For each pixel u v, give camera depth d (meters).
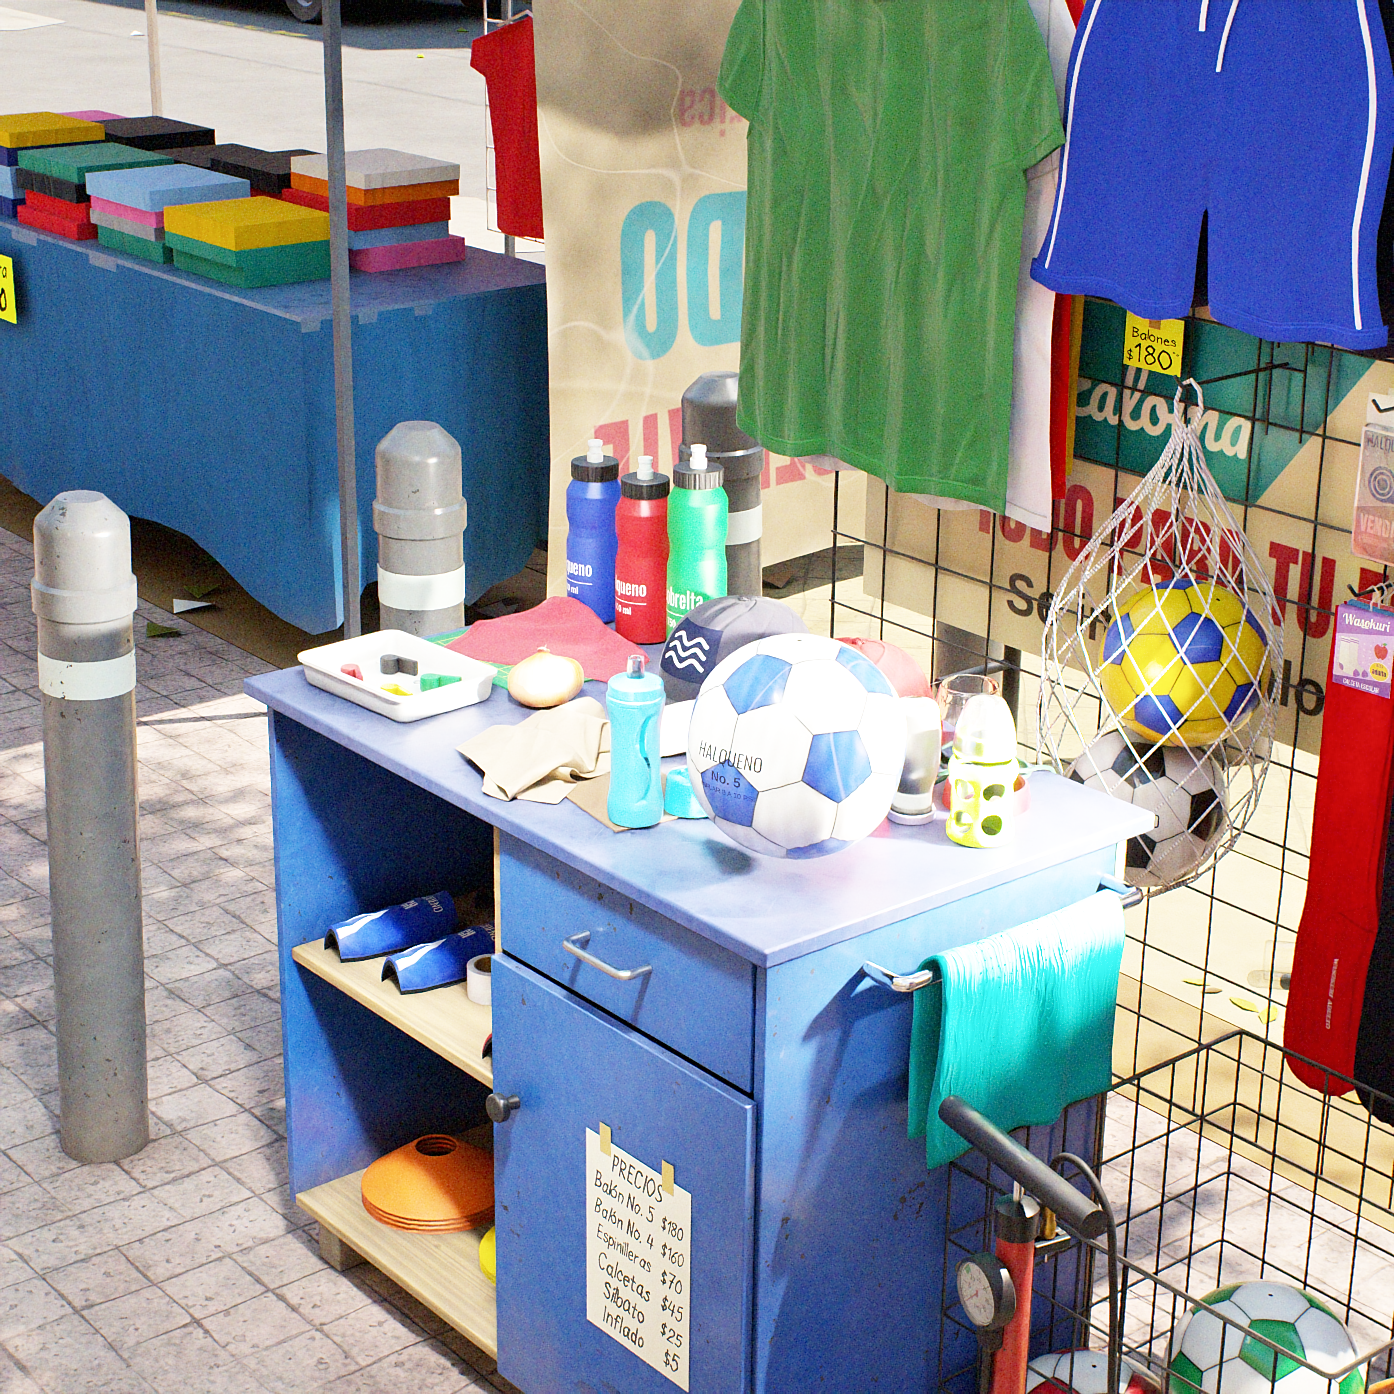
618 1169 2.691
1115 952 2.671
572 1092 2.731
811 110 3.227
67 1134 3.573
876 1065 2.595
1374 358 2.868
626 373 5.416
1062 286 2.967
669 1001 2.581
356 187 5.501
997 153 2.994
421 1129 3.424
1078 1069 2.691
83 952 3.461
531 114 7.392
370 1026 3.322
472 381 5.392
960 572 3.467
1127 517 3.217
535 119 7.377
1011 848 2.649
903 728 2.521
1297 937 3.013
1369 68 2.602
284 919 3.189
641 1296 2.708
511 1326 2.931
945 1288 2.746
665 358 5.487
